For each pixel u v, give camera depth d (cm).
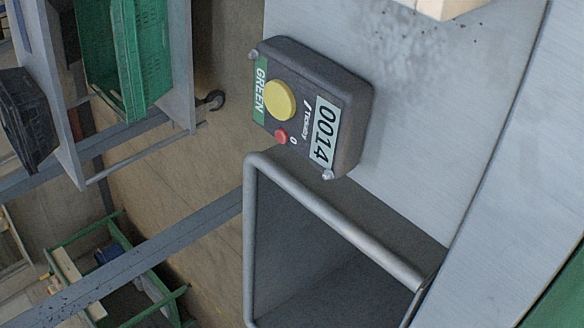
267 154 36.4
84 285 170.8
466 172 23.9
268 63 28.1
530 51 18.4
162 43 175.6
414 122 25.1
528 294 22.2
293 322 53.6
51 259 368.4
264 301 52.2
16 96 147.8
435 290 27.6
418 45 22.7
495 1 18.6
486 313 25.1
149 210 363.8
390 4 22.9
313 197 32.7
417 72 23.5
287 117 28.3
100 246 461.0
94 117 375.1
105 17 185.6
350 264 60.4
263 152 36.6
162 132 277.3
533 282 21.7
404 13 22.5
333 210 31.9
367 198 33.8
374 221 32.2
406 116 25.4
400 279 28.7
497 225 22.2
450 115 23.1
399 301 56.5
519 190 20.4
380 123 27.0
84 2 175.8
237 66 191.4
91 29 184.9
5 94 144.9
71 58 216.4
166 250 190.9
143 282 394.1
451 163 24.4
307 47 28.7
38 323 155.7
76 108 361.0
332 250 56.0
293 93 27.6
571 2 15.0
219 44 194.1
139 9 157.8
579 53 15.6
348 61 26.8
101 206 437.3
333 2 25.6
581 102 16.4
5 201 205.5
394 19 23.1
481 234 23.2
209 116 226.2
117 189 412.2
